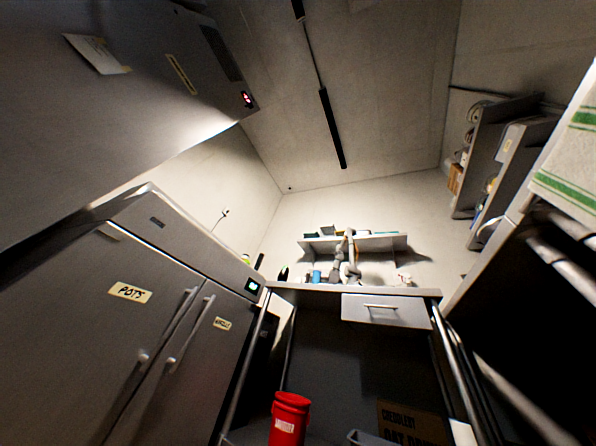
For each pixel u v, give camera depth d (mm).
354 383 924
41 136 376
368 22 1369
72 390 343
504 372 768
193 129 781
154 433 447
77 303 375
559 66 712
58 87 411
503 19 917
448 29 1309
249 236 2052
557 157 208
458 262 1228
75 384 348
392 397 835
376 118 1903
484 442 424
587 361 528
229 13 1479
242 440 614
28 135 359
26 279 321
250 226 2105
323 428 828
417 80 1585
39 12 397
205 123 853
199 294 655
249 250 2004
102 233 437
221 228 1685
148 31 648
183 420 515
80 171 426
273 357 1160
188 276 630
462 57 1317
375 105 1811
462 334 926
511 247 404
